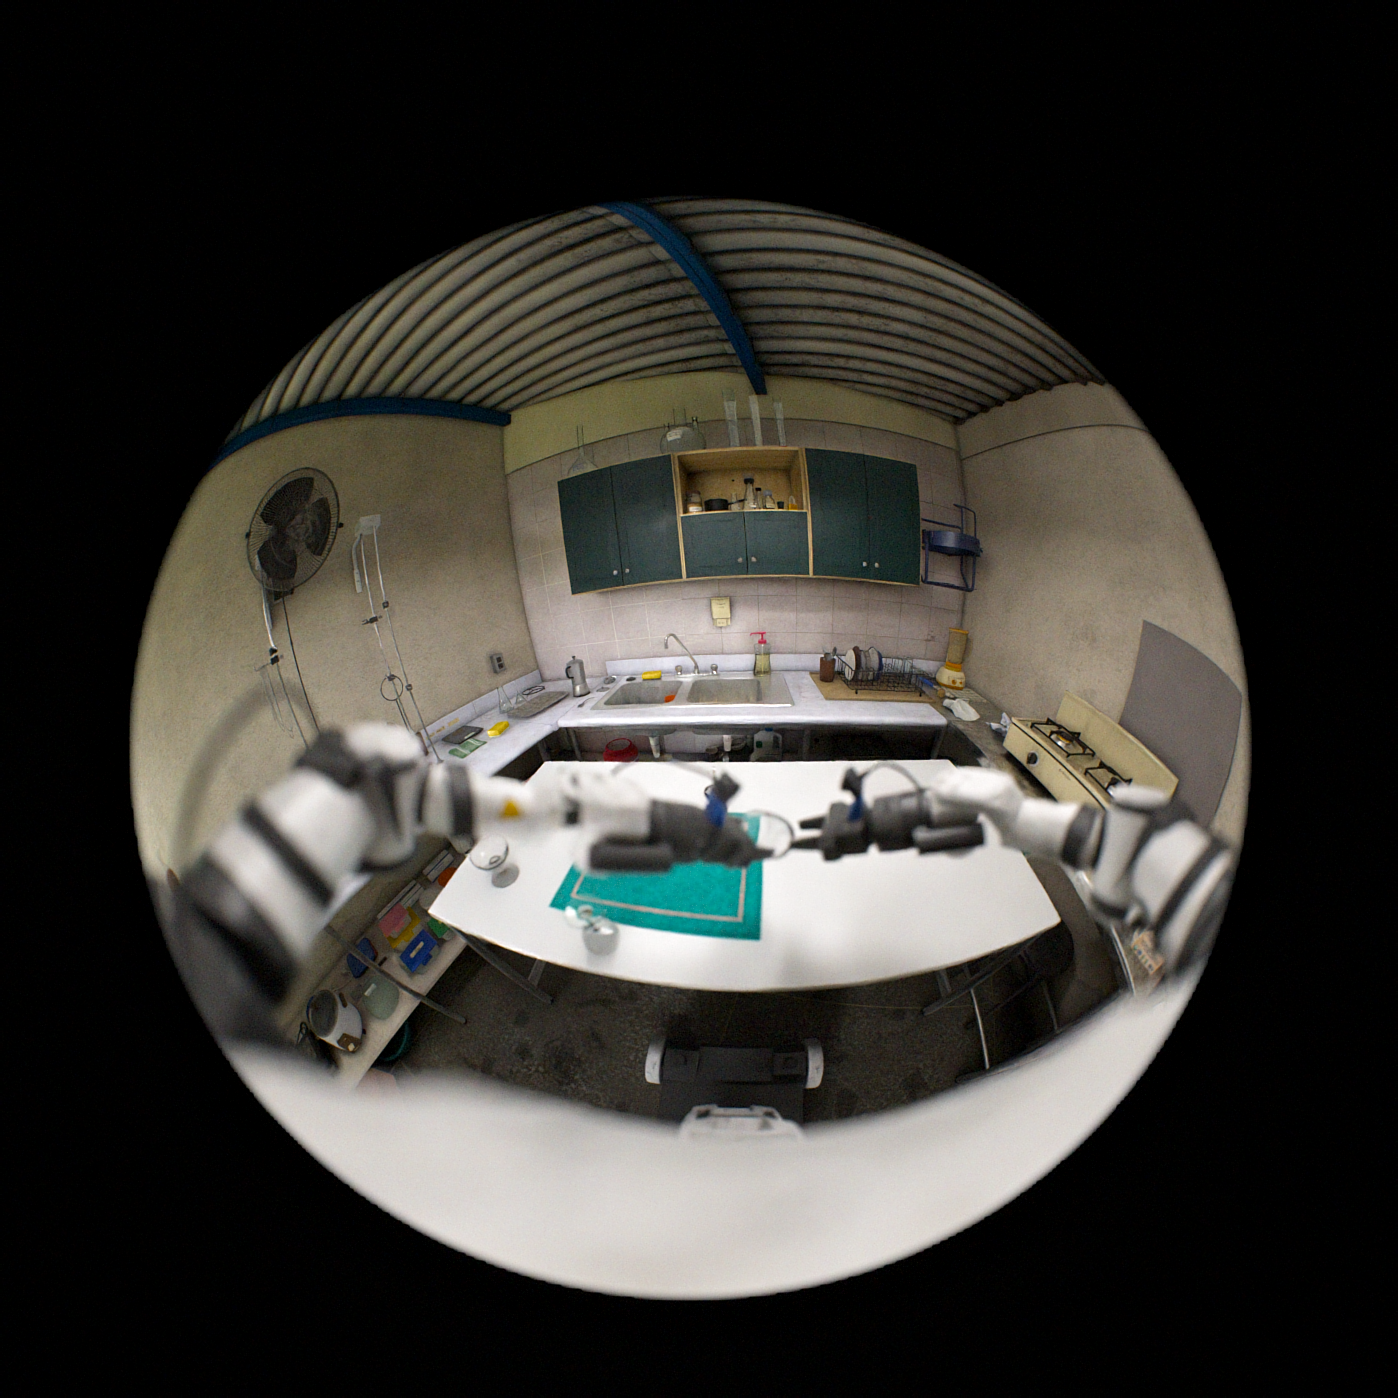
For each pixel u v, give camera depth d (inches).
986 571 40.91
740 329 17.07
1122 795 3.88
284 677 20.81
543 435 44.61
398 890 43.01
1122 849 3.43
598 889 26.88
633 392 38.43
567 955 20.98
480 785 10.44
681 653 70.94
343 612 29.01
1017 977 26.34
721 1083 24.31
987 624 45.01
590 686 70.22
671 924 23.41
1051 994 16.50
